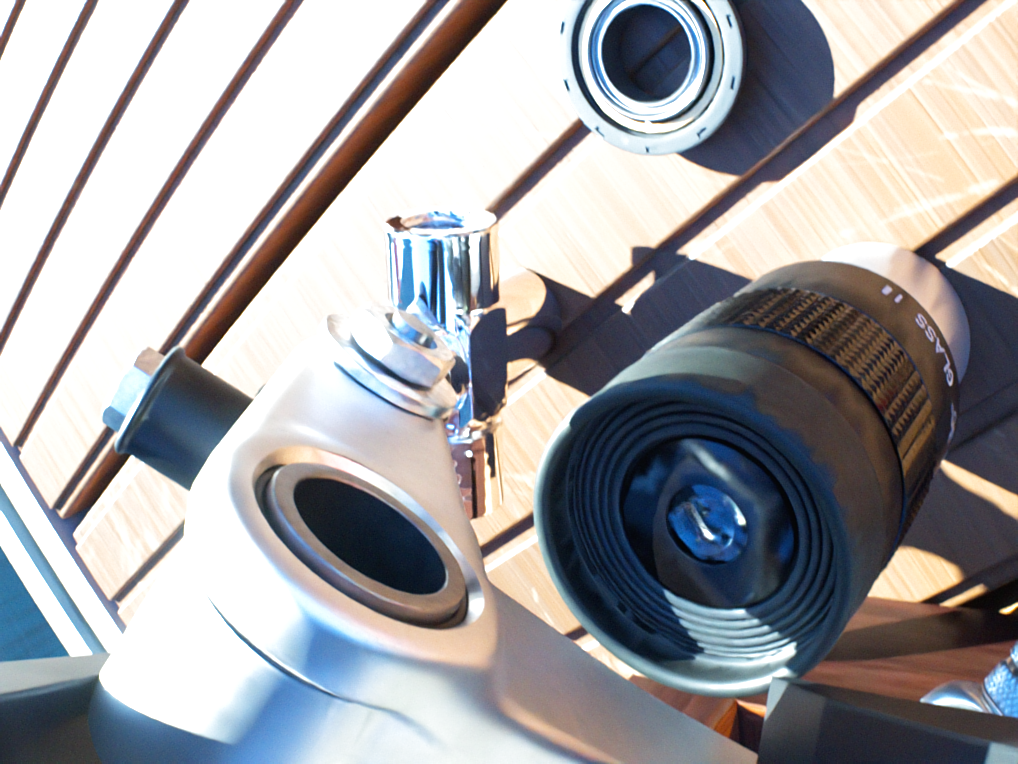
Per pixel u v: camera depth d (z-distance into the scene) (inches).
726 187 7.11
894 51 6.17
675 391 4.25
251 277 10.40
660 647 4.95
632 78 7.29
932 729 2.72
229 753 2.56
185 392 4.06
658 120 6.89
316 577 2.50
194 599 2.60
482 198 8.24
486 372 7.41
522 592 9.42
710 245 7.32
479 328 7.22
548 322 8.02
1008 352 6.39
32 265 12.20
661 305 7.69
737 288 7.31
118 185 10.71
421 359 4.02
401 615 2.62
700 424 4.53
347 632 2.45
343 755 2.63
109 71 10.23
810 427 4.18
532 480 8.91
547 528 4.88
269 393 3.40
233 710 2.54
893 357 4.94
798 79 6.57
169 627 2.64
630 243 7.66
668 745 3.59
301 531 2.61
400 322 4.09
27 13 10.74
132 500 12.58
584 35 7.02
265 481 2.82
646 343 7.87
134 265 11.00
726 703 6.60
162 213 10.57
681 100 6.76
